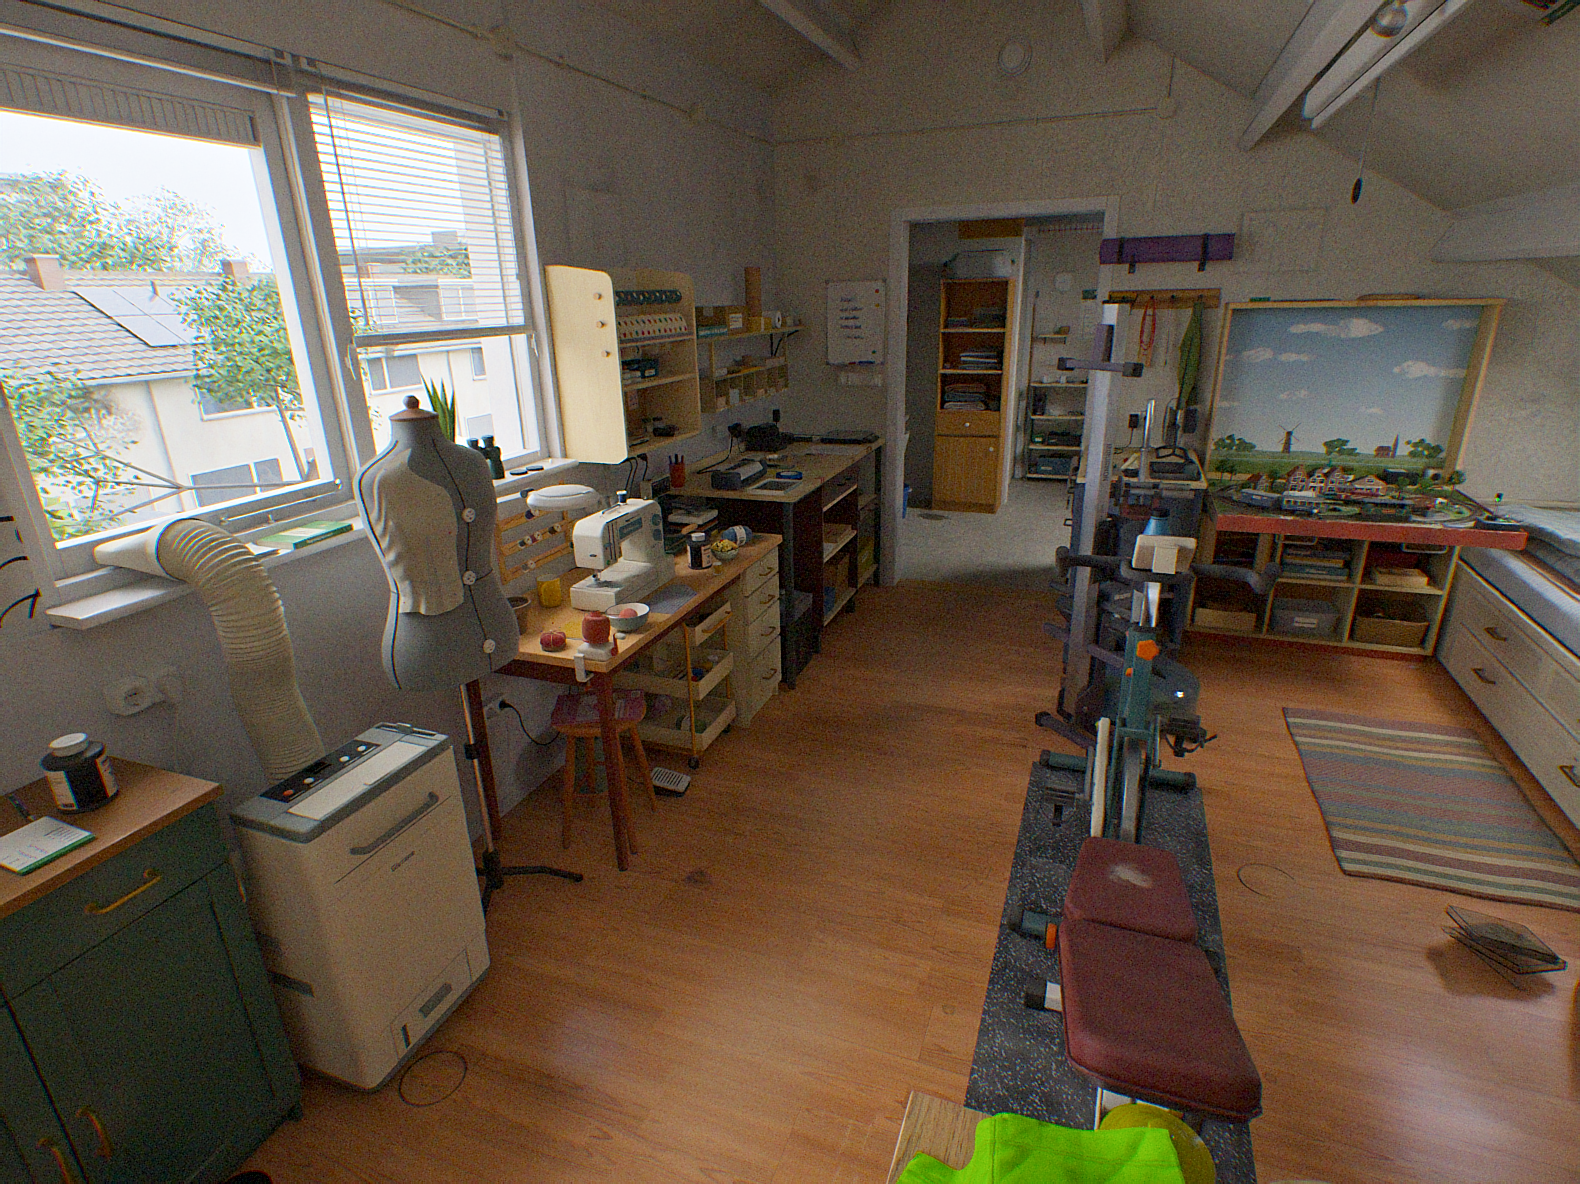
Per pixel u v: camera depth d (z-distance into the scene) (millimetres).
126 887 1450
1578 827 2695
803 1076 1942
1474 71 2271
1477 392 3679
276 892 1721
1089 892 1786
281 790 1763
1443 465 3938
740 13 3526
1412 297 3642
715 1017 2106
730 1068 1967
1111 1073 998
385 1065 1881
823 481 3850
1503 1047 1970
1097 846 1932
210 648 1910
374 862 1790
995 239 6320
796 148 4491
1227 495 3790
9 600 1563
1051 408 7668
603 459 3027
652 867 2664
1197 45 3447
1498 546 3175
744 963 2274
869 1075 1940
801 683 3886
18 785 1590
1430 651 3877
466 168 2540
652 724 3358
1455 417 3860
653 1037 2054
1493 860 2591
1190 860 2617
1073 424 7647
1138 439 4369
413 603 2013
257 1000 1713
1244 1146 1756
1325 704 3573
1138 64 3843
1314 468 3830
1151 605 2139
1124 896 1772
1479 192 3151
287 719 1823
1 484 1534
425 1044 2051
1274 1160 1731
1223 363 3986
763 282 4588
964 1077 1930
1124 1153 701
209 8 1787
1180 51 3662
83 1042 1419
